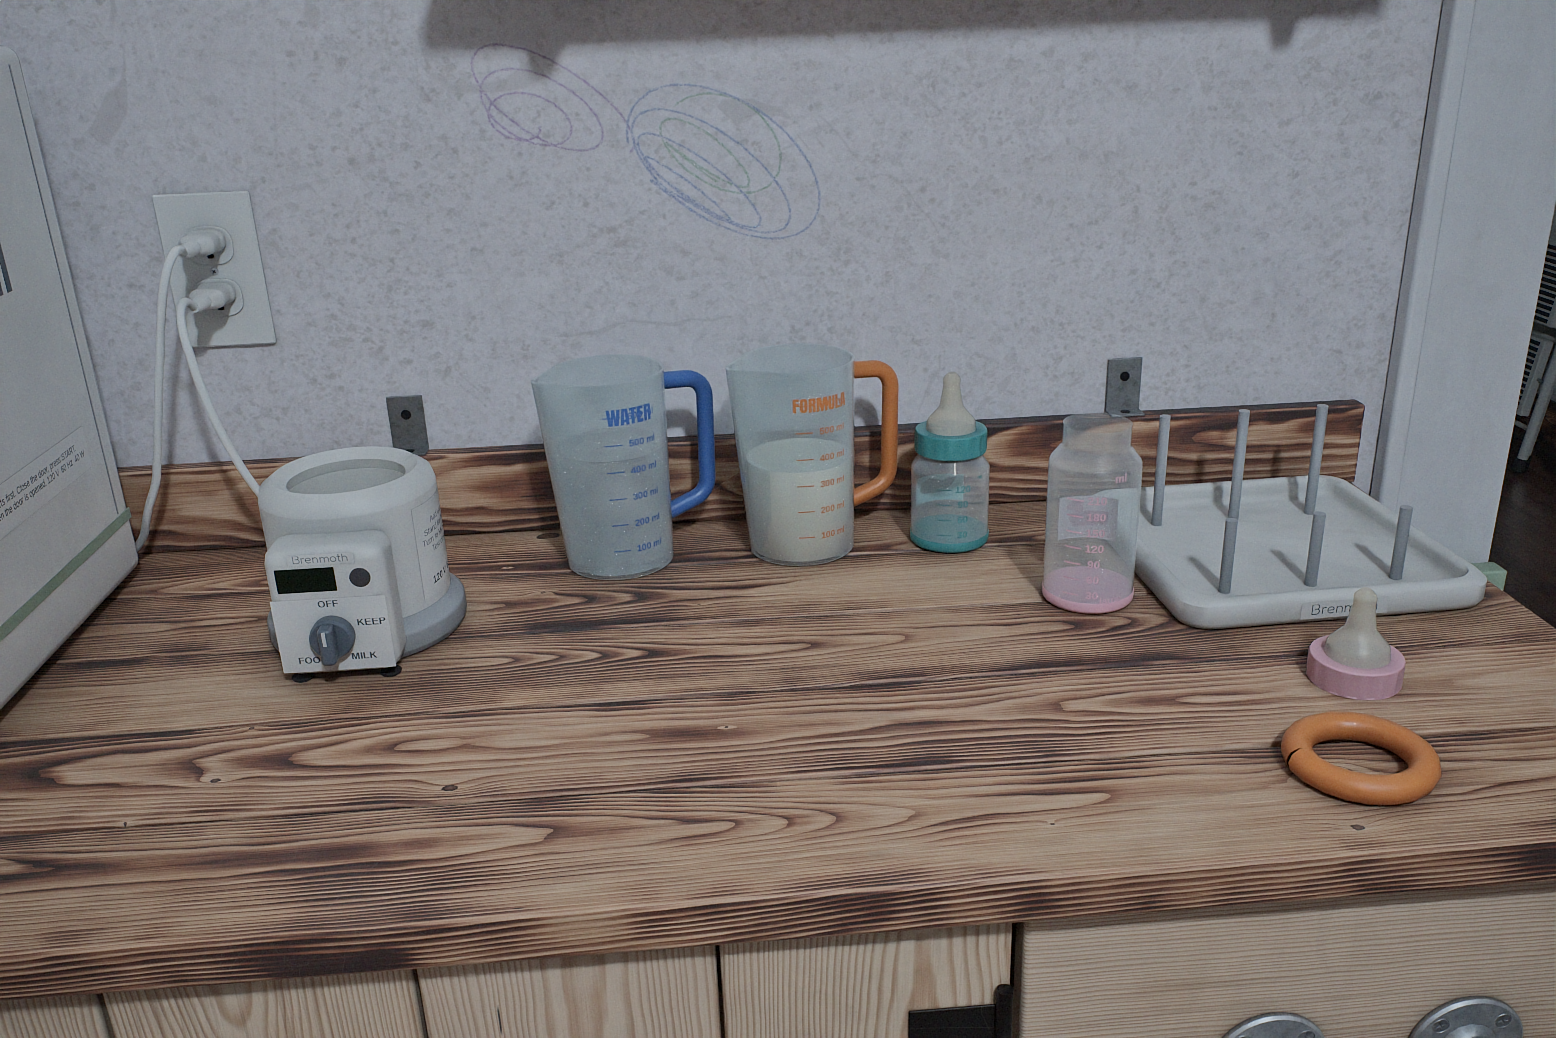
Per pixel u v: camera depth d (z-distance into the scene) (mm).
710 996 664
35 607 830
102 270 973
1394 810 665
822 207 995
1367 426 1097
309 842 671
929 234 1009
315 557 793
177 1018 645
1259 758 714
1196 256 1031
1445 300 1044
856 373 971
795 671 823
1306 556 943
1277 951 681
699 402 985
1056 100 978
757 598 924
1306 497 1013
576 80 947
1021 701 779
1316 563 889
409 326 1005
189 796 714
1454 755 710
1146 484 1080
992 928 661
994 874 628
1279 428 1070
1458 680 785
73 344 903
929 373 1051
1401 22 975
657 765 727
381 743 759
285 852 664
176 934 607
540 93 949
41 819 698
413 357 1014
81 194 951
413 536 846
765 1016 672
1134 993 684
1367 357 1074
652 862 646
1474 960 693
